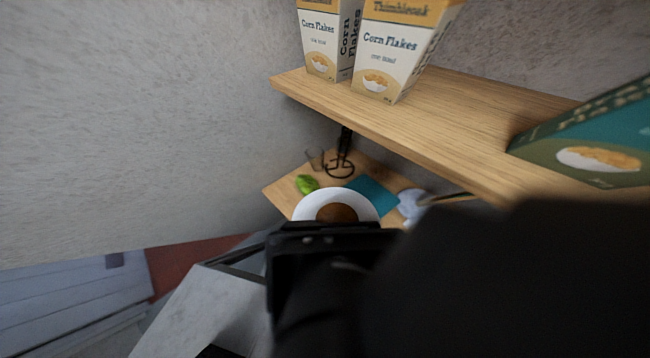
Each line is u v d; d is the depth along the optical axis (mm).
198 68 190
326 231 107
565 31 157
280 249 89
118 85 161
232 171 385
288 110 344
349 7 142
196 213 427
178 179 300
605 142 93
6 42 112
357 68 169
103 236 293
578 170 111
